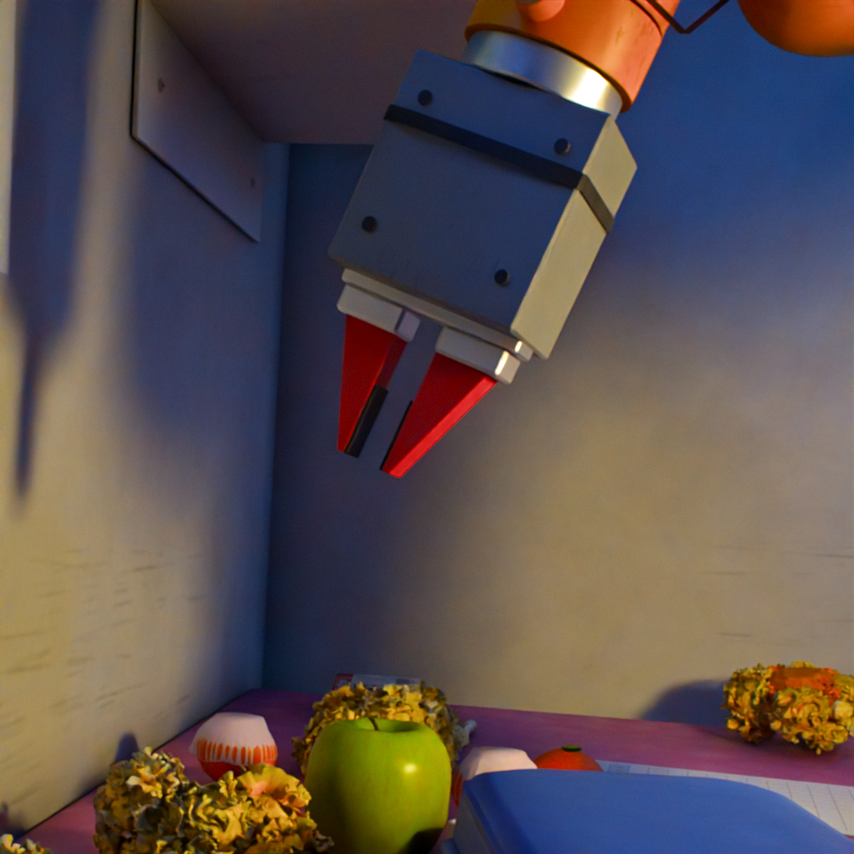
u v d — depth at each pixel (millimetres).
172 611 965
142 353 853
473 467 1247
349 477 1266
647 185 1202
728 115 1186
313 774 686
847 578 1201
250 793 621
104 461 796
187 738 976
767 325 1195
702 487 1215
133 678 883
